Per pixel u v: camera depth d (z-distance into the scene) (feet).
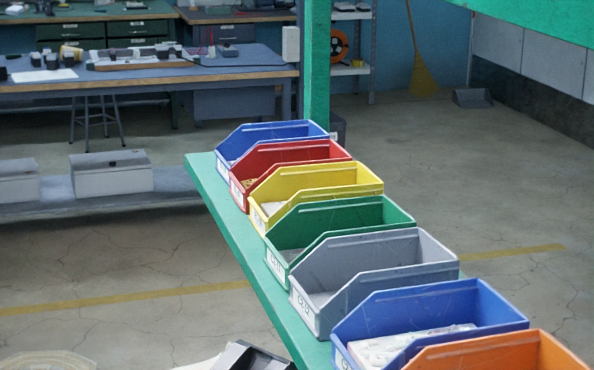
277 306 3.537
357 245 3.594
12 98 14.379
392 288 3.307
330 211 3.957
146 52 15.994
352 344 3.096
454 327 3.179
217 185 4.853
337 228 3.994
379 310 3.130
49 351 12.029
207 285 13.958
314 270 3.567
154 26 21.098
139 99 22.156
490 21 24.976
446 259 3.448
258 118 17.829
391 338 3.138
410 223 3.709
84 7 21.714
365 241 3.593
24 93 14.407
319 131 5.013
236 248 4.121
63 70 15.170
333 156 4.775
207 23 21.354
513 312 2.994
